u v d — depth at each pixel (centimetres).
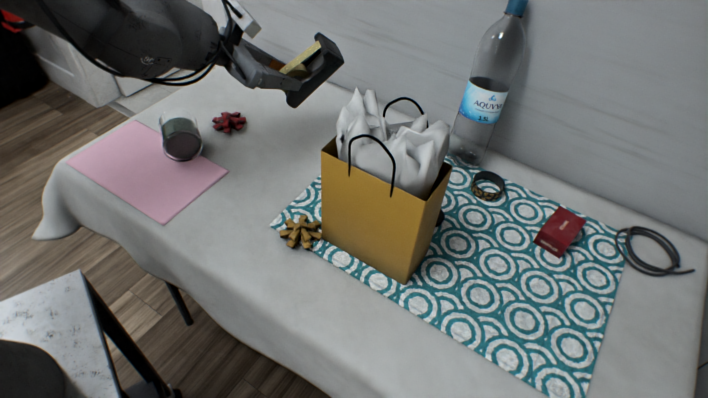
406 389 65.0
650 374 68.0
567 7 77.7
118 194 87.6
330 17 108.2
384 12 98.9
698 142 79.0
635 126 83.5
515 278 78.2
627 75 78.9
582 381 66.4
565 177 98.5
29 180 187.8
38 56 227.2
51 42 208.7
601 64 80.2
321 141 101.4
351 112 63.6
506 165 98.8
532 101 92.0
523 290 76.6
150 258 92.6
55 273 158.2
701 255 84.4
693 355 70.8
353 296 74.7
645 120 81.8
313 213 86.2
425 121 60.6
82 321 73.5
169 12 62.3
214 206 86.7
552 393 65.0
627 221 89.2
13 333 71.5
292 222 81.3
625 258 81.9
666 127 80.5
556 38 81.9
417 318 72.5
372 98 63.5
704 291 79.6
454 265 79.5
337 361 68.7
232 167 94.3
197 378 135.9
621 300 76.7
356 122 59.9
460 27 91.0
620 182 92.0
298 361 76.7
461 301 74.6
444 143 59.6
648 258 83.1
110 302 151.6
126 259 163.6
